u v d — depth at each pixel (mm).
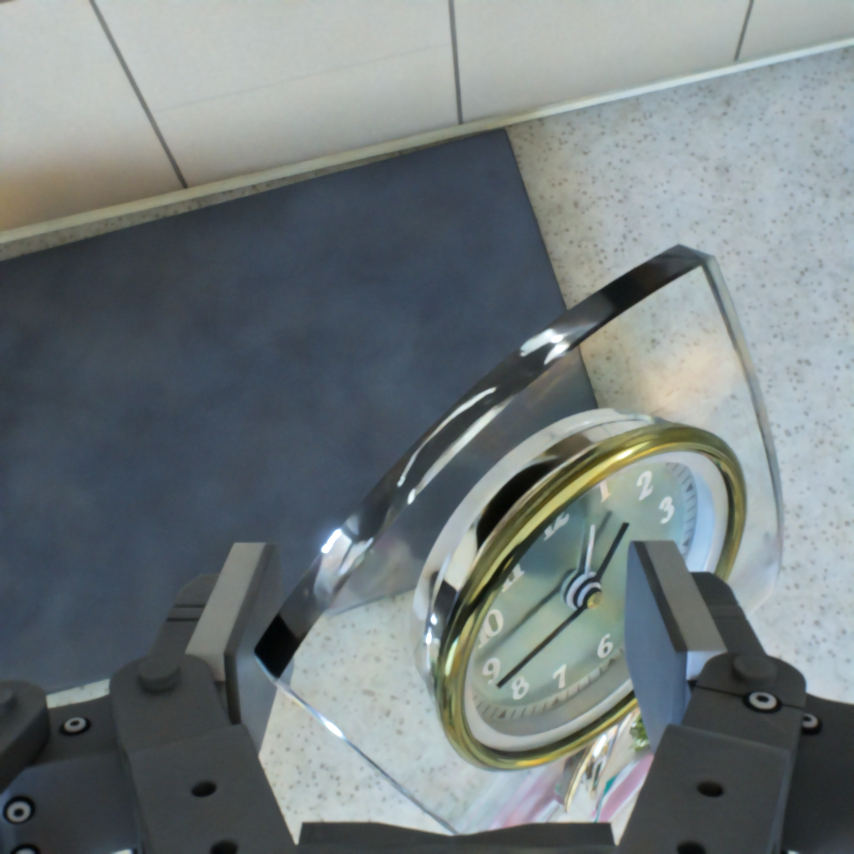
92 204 566
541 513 151
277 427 507
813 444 494
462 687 158
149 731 120
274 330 526
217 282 539
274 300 532
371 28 493
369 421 504
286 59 499
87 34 461
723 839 94
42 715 124
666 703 142
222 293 536
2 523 501
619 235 543
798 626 465
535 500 152
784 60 573
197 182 568
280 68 504
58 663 475
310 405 510
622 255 538
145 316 535
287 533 488
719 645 137
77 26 455
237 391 516
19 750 120
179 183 566
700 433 165
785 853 127
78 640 478
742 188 547
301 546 485
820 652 461
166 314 535
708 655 136
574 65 547
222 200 571
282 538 487
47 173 536
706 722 119
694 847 94
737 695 124
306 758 463
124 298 540
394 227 542
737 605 156
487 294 523
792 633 464
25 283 548
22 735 120
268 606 162
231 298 535
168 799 101
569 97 569
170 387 520
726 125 561
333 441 502
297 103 528
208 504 496
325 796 456
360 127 555
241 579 157
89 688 482
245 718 143
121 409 518
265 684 159
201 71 495
